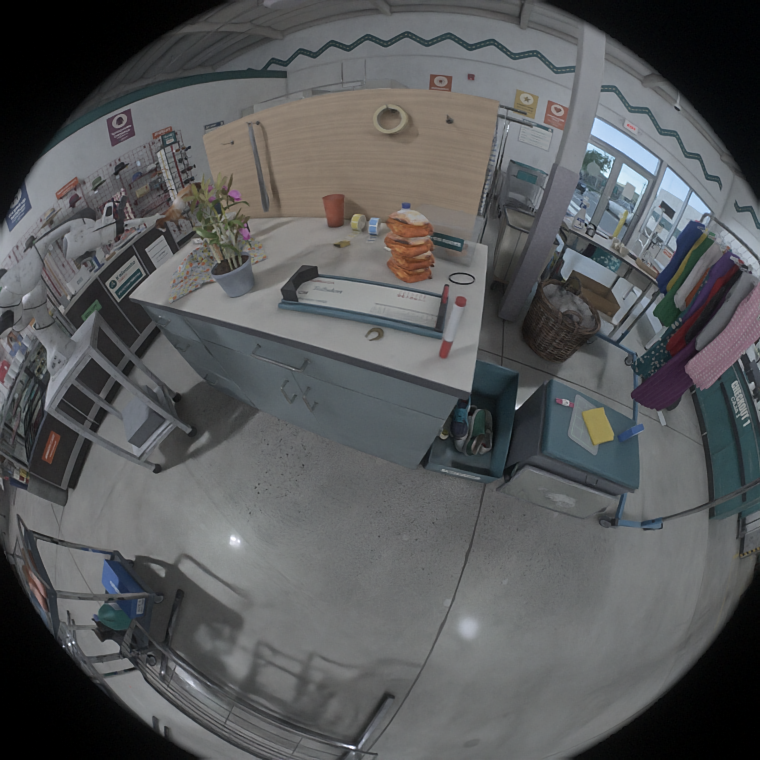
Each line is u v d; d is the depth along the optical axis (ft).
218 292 1.846
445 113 1.282
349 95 1.265
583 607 2.261
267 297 1.769
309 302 1.649
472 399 4.529
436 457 3.938
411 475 3.788
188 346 2.695
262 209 2.736
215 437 3.965
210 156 1.943
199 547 2.861
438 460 3.911
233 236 1.364
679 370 2.453
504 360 5.074
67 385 1.326
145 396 2.630
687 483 3.094
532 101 5.764
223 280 1.579
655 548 2.475
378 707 1.544
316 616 2.526
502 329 5.592
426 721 1.294
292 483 3.645
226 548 2.945
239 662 1.781
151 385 4.506
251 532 3.153
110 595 0.981
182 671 1.203
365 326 1.593
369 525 3.357
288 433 4.098
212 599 2.393
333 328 1.580
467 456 3.946
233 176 2.269
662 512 2.900
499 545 3.145
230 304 1.741
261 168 2.153
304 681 1.785
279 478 3.672
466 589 2.794
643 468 3.587
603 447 2.448
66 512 2.122
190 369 4.779
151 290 2.012
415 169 1.895
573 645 1.823
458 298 1.102
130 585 1.625
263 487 3.570
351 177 2.140
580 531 3.103
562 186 2.690
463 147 1.541
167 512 3.071
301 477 3.707
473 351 1.506
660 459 3.637
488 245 8.130
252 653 1.957
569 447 2.474
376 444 3.078
